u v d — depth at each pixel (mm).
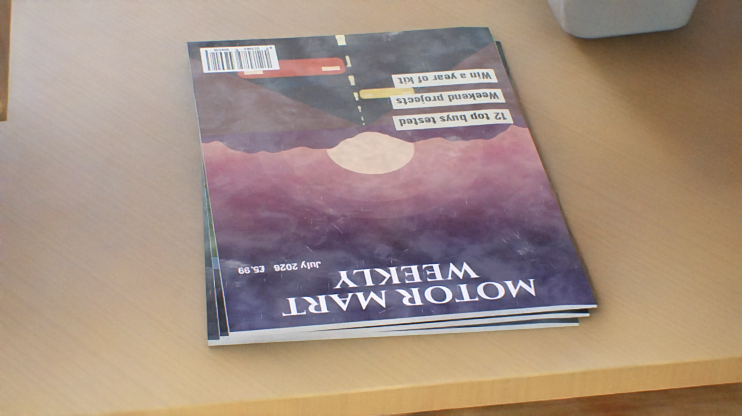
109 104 1136
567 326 975
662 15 1230
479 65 1159
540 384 950
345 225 1021
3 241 1026
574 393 958
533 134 1117
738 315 984
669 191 1072
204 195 1054
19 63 1172
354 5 1235
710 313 985
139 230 1036
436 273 990
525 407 1080
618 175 1084
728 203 1063
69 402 923
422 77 1145
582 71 1174
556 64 1180
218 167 1059
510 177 1064
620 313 984
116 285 997
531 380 947
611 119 1131
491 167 1071
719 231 1042
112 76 1161
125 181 1073
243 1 1237
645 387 963
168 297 989
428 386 938
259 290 972
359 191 1047
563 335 969
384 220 1026
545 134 1117
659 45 1200
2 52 794
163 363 947
